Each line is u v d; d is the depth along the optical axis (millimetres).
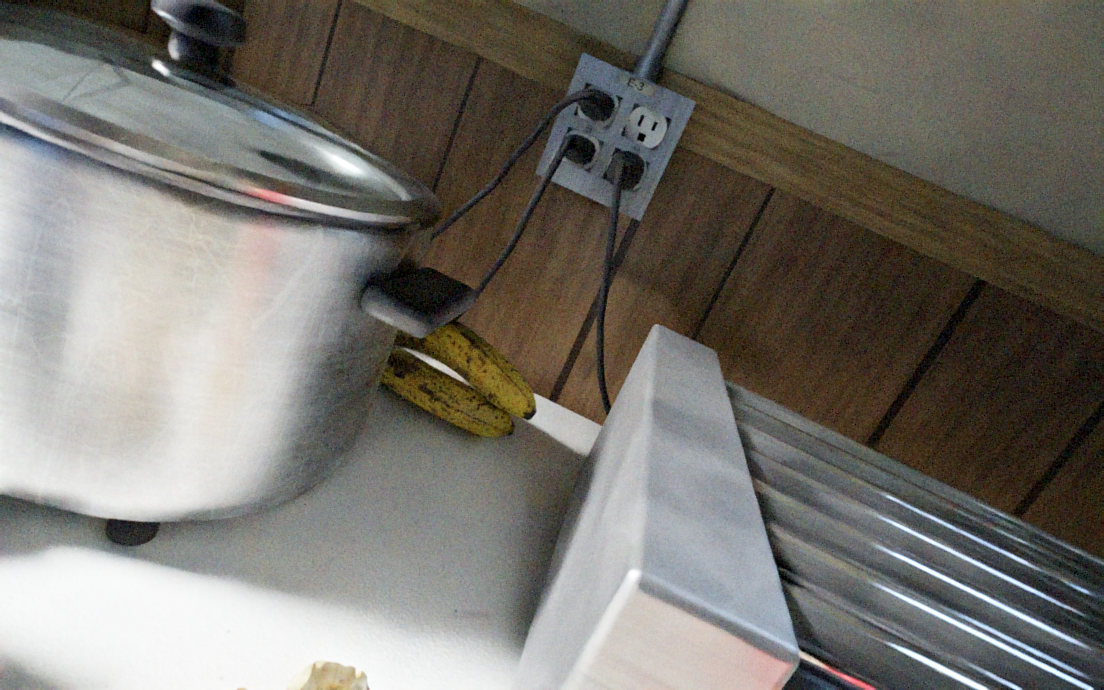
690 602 159
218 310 252
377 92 614
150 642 253
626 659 166
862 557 253
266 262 251
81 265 231
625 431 308
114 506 277
